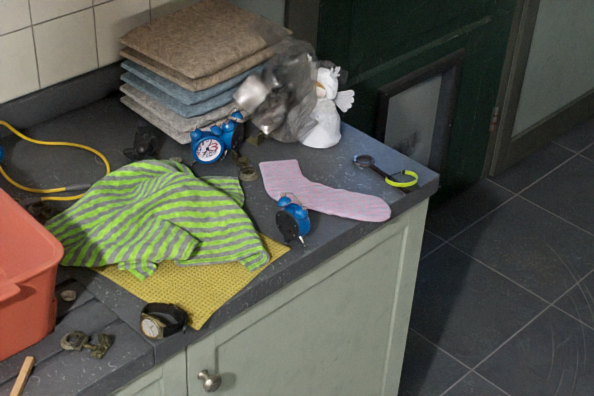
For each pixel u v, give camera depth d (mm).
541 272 2932
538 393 2519
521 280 2896
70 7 1725
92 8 1762
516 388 2530
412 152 3438
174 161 1620
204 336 1425
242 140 1732
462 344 2657
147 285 1421
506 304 2803
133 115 1820
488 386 2531
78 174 1651
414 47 2648
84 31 1772
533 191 3291
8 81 1701
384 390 2002
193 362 1435
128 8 1823
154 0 1861
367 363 1900
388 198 1636
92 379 1264
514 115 3247
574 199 3263
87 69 1819
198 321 1362
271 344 1594
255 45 1740
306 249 1511
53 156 1693
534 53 3177
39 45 1714
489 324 2729
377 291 1787
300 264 1500
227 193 1576
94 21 1782
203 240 1498
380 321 1855
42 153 1699
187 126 1708
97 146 1726
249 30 1771
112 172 1573
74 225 1493
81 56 1794
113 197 1548
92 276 1434
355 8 2371
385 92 2600
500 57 3017
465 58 2860
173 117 1729
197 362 1443
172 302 1393
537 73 3263
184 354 1409
